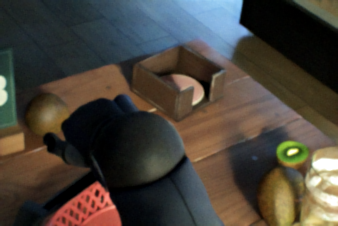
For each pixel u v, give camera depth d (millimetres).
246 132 1222
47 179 1082
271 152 1183
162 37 2905
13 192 1052
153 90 1240
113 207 1038
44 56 2709
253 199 1086
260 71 2758
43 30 2867
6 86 1069
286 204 1005
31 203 555
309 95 2651
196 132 1210
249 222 1044
